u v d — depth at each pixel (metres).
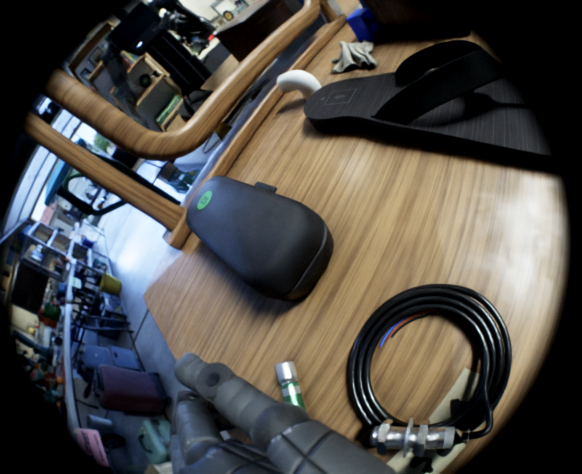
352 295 0.156
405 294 0.128
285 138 0.287
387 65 0.240
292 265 0.146
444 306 0.111
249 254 0.155
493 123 0.120
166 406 1.398
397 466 0.089
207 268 0.264
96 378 1.104
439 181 0.150
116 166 0.461
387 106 0.169
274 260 0.143
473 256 0.118
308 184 0.227
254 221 0.167
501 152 0.117
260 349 0.179
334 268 0.173
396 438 0.083
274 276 0.144
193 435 0.055
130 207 4.256
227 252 0.170
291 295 0.159
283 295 0.157
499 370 0.078
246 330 0.195
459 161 0.144
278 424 0.055
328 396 0.134
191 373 0.080
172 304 0.278
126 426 1.584
